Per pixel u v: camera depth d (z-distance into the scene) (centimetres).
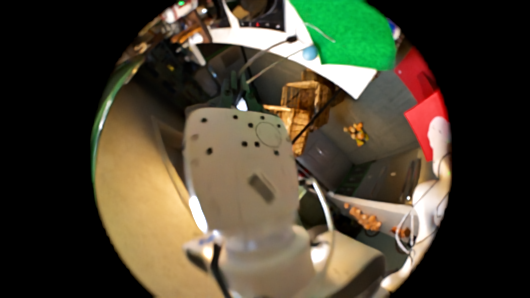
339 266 6.7
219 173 6.9
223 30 40.6
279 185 8.8
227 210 6.4
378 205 77.8
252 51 157.0
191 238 56.8
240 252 5.9
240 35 41.0
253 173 7.9
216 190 6.5
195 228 68.6
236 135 8.4
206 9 19.8
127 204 25.6
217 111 8.4
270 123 10.9
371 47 13.1
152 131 98.8
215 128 7.7
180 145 219.5
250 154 8.4
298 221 476.1
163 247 31.6
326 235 13.9
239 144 8.2
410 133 62.4
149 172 62.2
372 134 123.2
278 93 234.2
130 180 37.2
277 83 204.6
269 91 252.7
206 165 6.7
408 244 29.7
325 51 26.8
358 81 27.7
